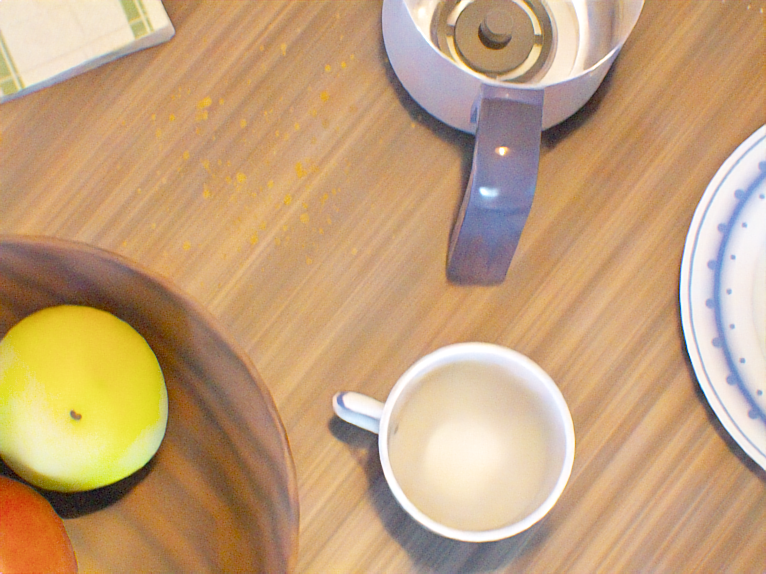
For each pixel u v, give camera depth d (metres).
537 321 1.029
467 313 1.027
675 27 1.065
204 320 0.946
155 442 0.936
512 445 1.006
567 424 0.956
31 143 1.027
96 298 0.967
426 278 1.029
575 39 1.055
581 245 1.038
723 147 1.054
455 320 1.026
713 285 1.019
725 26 1.067
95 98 1.034
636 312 1.034
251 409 0.949
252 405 0.947
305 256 1.027
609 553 1.009
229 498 0.969
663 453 1.021
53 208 1.022
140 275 0.948
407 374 0.955
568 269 1.035
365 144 1.040
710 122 1.056
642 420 1.023
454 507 0.999
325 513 1.002
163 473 0.979
